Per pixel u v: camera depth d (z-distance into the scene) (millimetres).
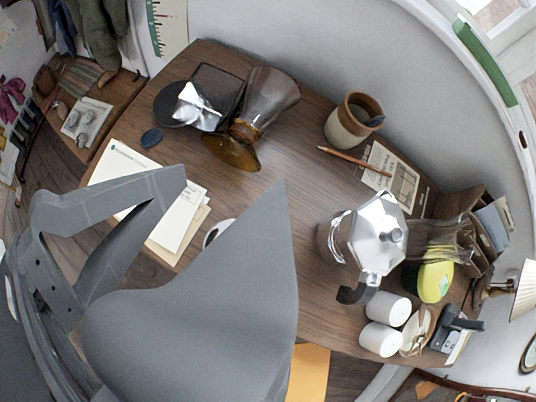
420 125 381
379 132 481
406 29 210
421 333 381
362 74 361
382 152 451
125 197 73
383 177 441
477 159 326
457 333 411
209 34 423
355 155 437
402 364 396
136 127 368
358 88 400
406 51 253
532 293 132
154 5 323
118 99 690
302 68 427
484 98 199
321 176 417
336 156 429
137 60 612
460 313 418
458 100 258
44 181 930
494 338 436
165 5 326
